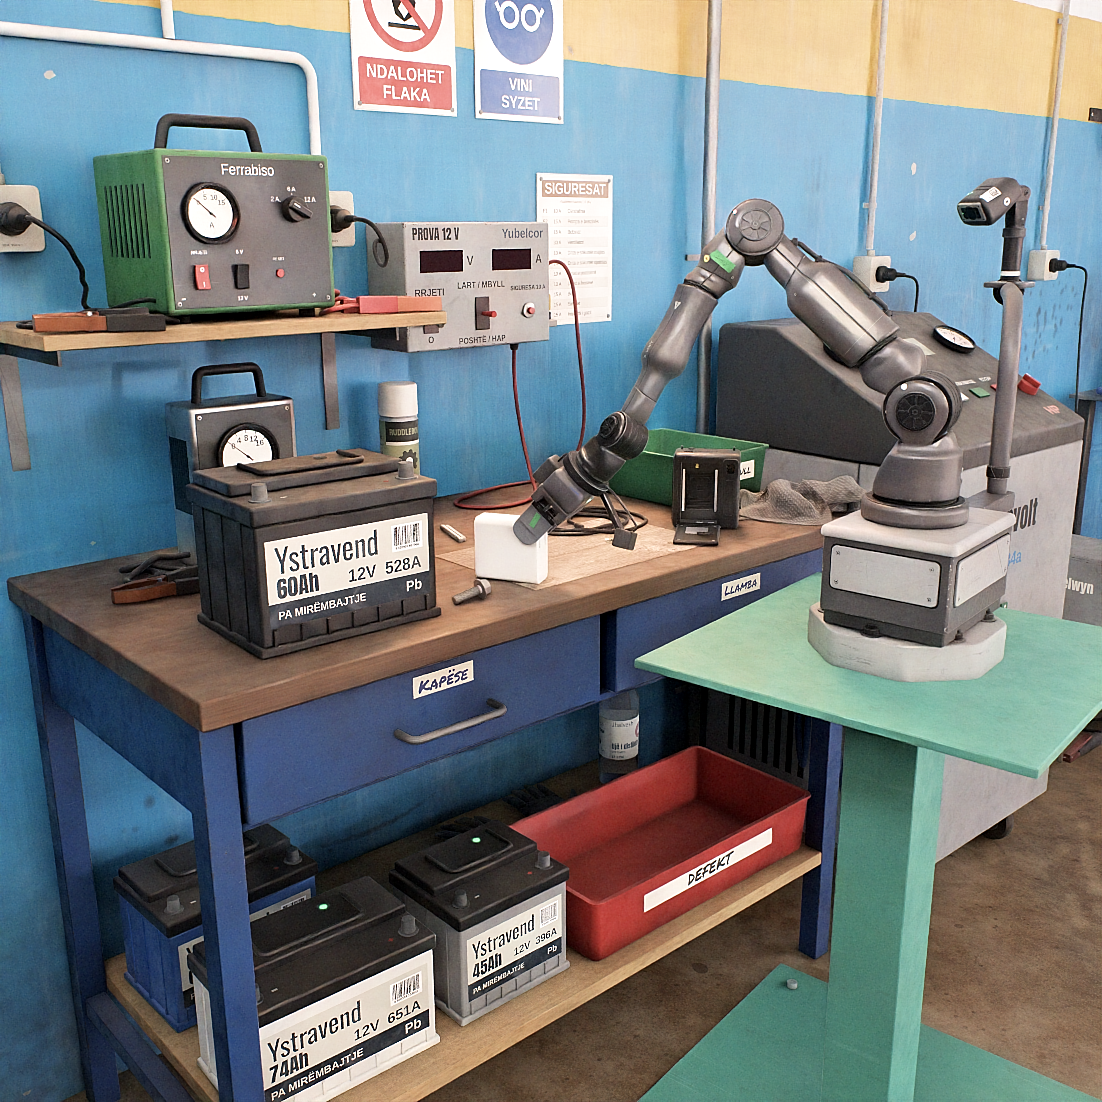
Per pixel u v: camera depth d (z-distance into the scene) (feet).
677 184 7.633
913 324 7.958
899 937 5.091
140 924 5.479
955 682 4.595
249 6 5.511
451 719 4.709
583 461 4.862
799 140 8.363
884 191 9.168
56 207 5.115
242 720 3.987
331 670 4.185
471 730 4.794
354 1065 5.010
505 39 6.499
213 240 4.792
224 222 4.815
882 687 4.549
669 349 4.745
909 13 8.931
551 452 7.356
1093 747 9.845
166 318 4.762
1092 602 10.044
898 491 4.653
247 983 4.330
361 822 6.924
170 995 5.368
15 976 5.683
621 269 7.448
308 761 4.284
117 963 5.878
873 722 4.229
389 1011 5.074
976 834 7.634
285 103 5.725
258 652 4.249
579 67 6.900
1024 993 6.773
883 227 9.254
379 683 4.431
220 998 4.294
